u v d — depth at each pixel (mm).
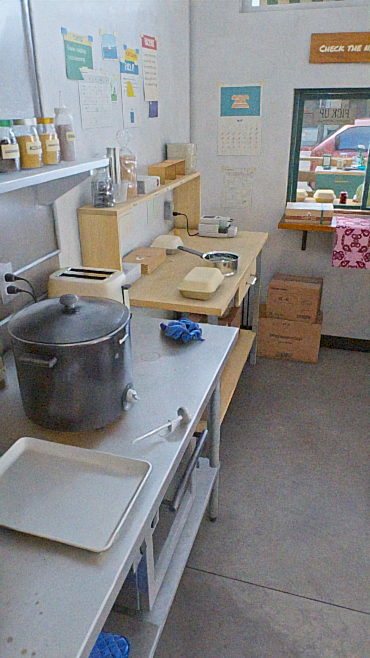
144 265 2218
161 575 1419
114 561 834
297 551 1912
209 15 2857
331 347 3486
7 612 751
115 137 2143
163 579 1470
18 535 886
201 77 3010
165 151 2770
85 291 1588
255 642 1589
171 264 2373
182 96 2940
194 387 1344
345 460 2396
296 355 3298
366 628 1626
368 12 2626
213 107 3062
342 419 2706
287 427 2645
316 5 2772
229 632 1620
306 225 2900
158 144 2653
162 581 1464
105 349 1087
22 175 1204
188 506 1657
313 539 1964
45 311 1140
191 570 1839
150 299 1951
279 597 1734
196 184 2907
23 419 1214
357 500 2154
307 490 2213
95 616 744
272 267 3378
